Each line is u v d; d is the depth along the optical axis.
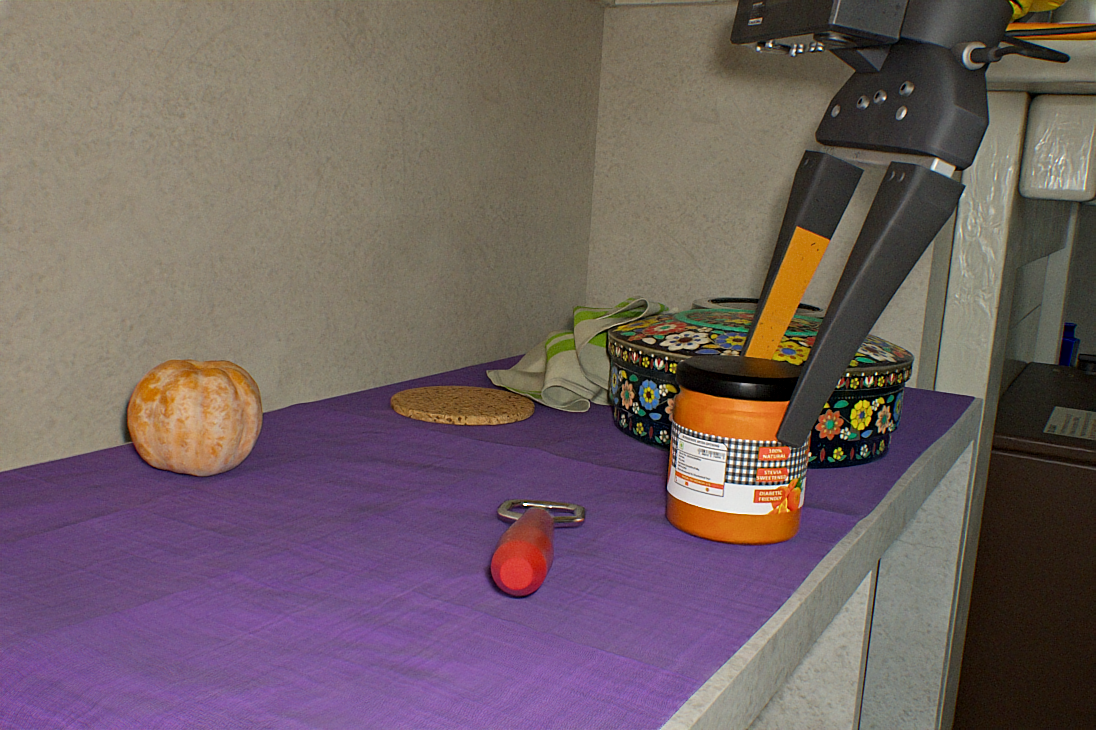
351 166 0.774
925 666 0.916
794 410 0.463
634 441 0.667
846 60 0.474
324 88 0.737
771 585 0.437
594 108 1.090
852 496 0.573
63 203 0.573
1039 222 1.397
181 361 0.545
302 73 0.717
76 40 0.566
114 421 0.622
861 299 0.445
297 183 0.727
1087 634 1.257
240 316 0.698
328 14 0.731
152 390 0.520
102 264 0.600
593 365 0.746
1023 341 1.735
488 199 0.940
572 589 0.420
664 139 1.064
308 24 0.715
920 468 0.648
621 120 1.085
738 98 1.021
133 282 0.620
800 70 0.988
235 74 0.666
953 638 1.092
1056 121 0.993
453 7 0.855
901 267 0.439
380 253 0.817
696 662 0.362
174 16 0.619
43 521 0.462
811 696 0.588
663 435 0.646
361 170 0.784
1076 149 0.987
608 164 1.099
